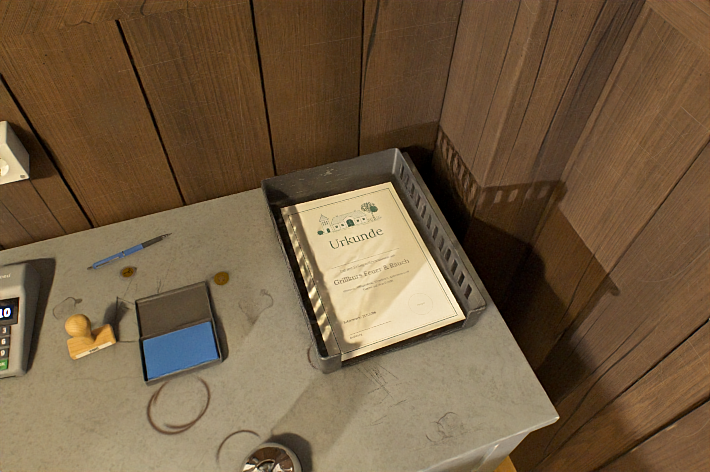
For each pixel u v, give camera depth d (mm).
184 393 762
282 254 899
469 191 1000
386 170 1004
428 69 941
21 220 890
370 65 891
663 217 811
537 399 768
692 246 774
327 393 766
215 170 953
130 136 838
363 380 779
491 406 760
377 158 972
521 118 839
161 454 713
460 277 886
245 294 858
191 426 734
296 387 770
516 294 1317
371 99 950
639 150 822
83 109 775
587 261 1015
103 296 851
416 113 1016
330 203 966
